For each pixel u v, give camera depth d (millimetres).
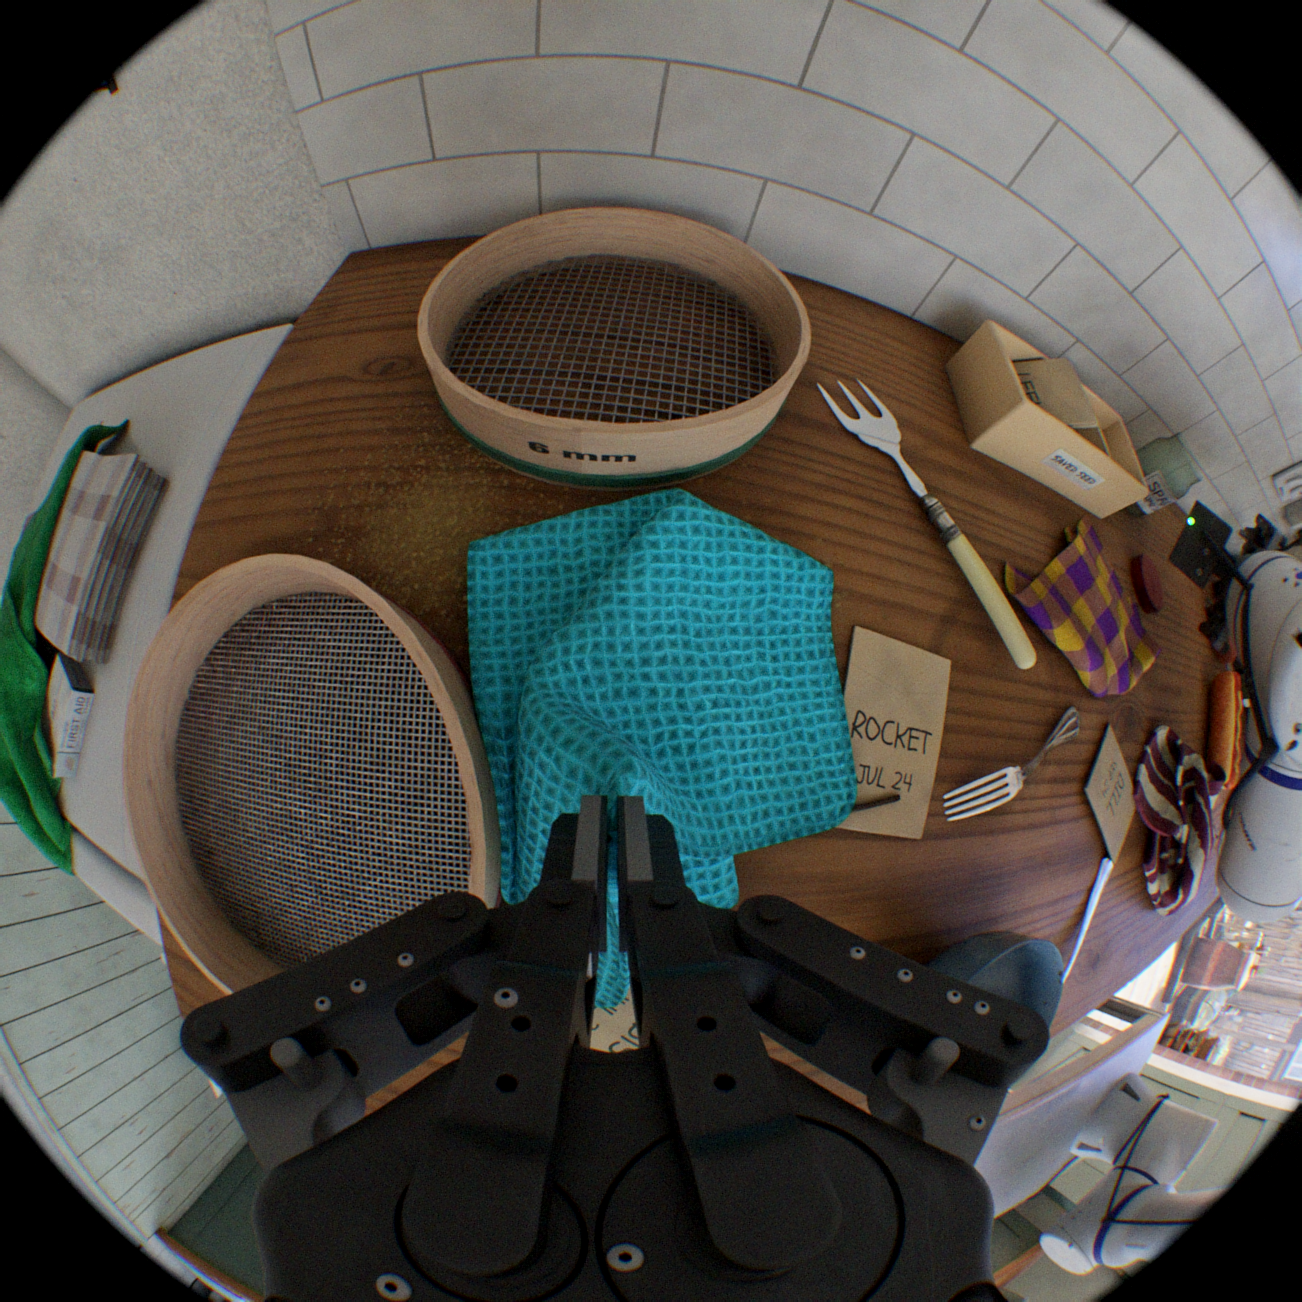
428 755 172
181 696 145
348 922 145
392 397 200
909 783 192
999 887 192
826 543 212
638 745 165
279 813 150
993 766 204
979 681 211
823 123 127
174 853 123
